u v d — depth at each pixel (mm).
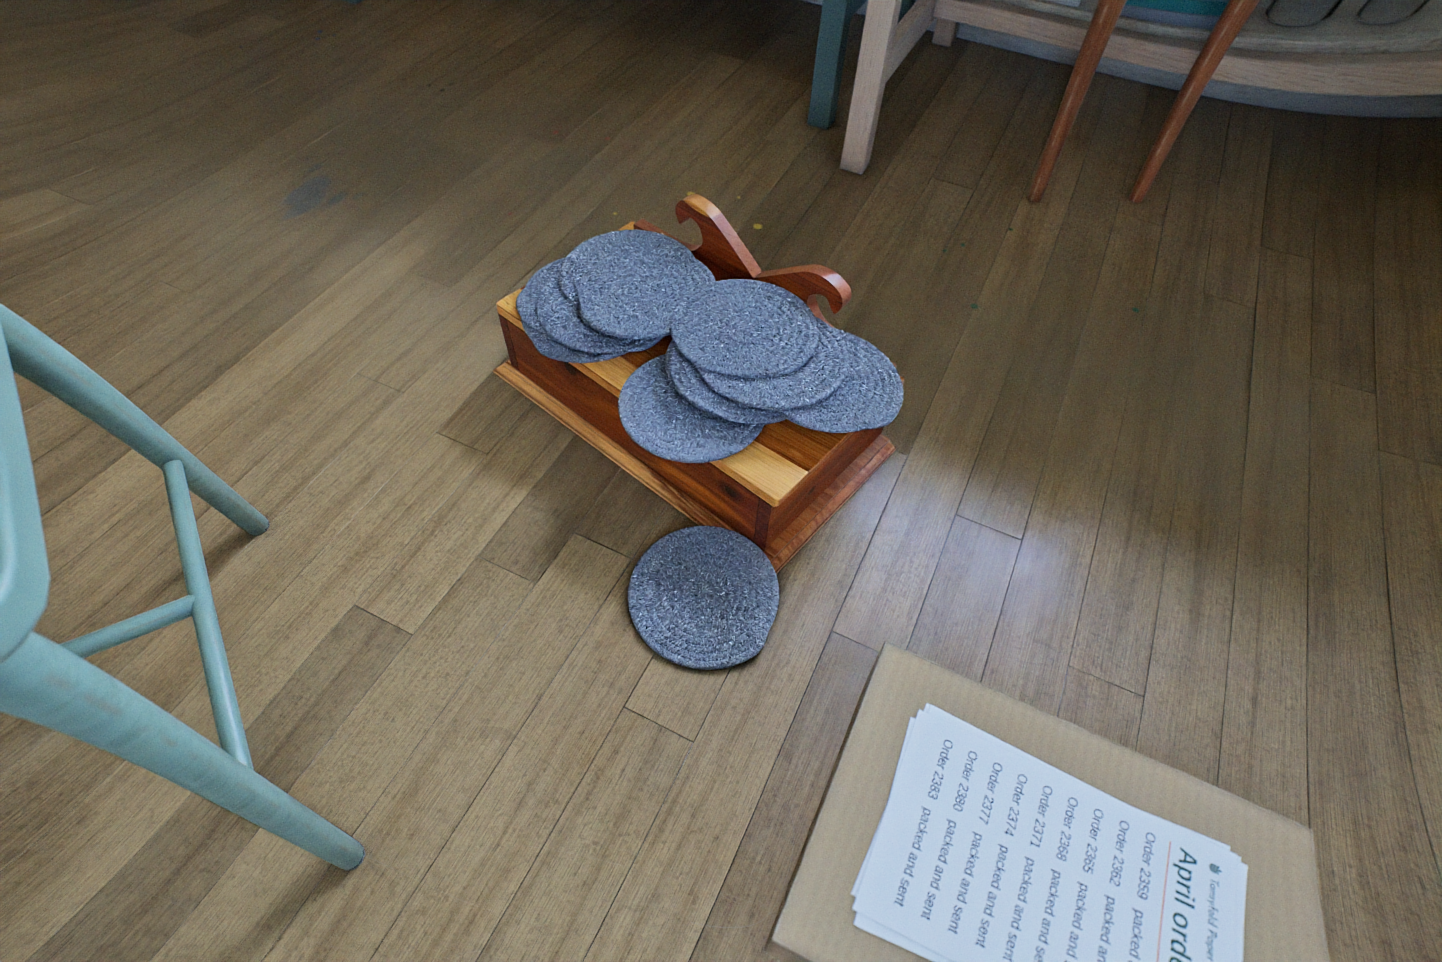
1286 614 897
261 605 862
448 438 1016
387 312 1160
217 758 526
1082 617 886
